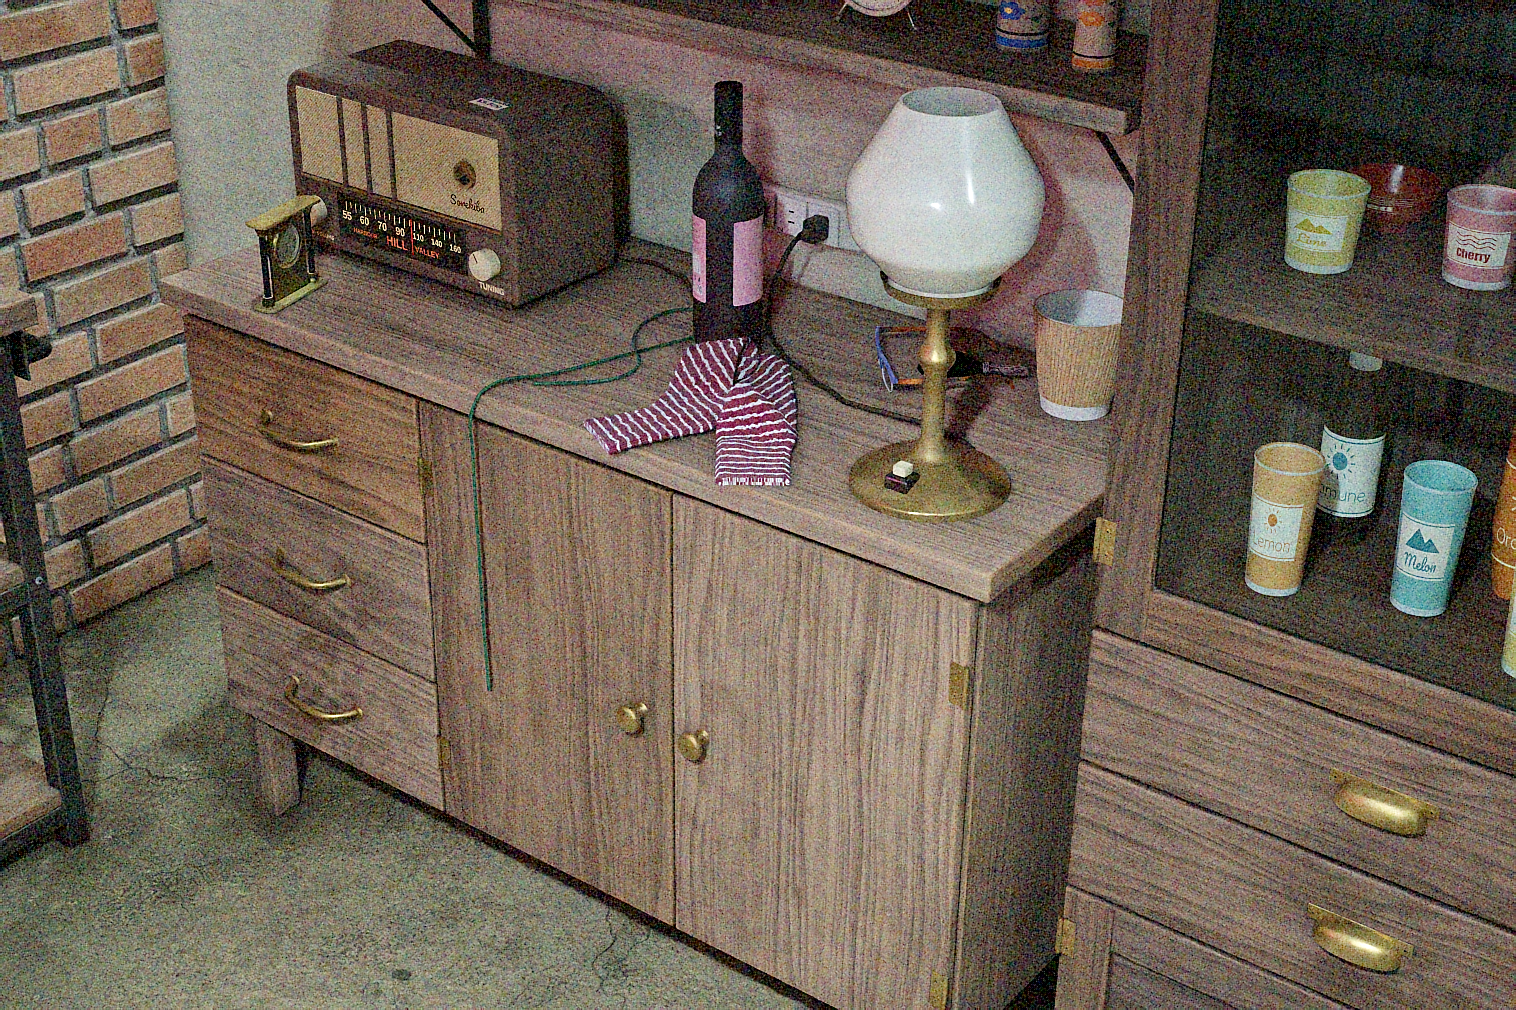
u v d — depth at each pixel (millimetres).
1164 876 2069
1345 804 1888
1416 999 1944
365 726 2631
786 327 2427
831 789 2173
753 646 2165
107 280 3142
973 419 2219
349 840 2833
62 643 3260
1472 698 1803
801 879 2251
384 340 2382
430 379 2299
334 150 2525
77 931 2663
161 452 3327
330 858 2799
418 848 2819
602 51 2600
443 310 2460
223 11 2996
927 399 2037
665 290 2520
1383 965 1931
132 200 3149
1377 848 1909
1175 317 1833
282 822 2866
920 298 1944
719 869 2325
